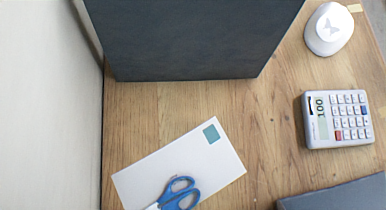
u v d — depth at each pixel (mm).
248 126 507
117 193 480
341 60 536
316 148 457
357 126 451
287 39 581
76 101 405
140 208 461
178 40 435
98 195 475
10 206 199
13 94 230
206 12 372
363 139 439
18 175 219
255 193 445
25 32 264
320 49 542
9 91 224
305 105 490
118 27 412
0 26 219
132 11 378
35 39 285
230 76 546
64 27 380
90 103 483
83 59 463
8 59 227
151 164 499
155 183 480
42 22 307
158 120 539
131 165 502
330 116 471
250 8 360
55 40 342
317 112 478
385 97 478
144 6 368
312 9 607
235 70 521
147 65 514
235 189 454
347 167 432
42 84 292
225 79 559
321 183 430
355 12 584
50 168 286
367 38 548
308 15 601
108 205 471
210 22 391
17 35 247
